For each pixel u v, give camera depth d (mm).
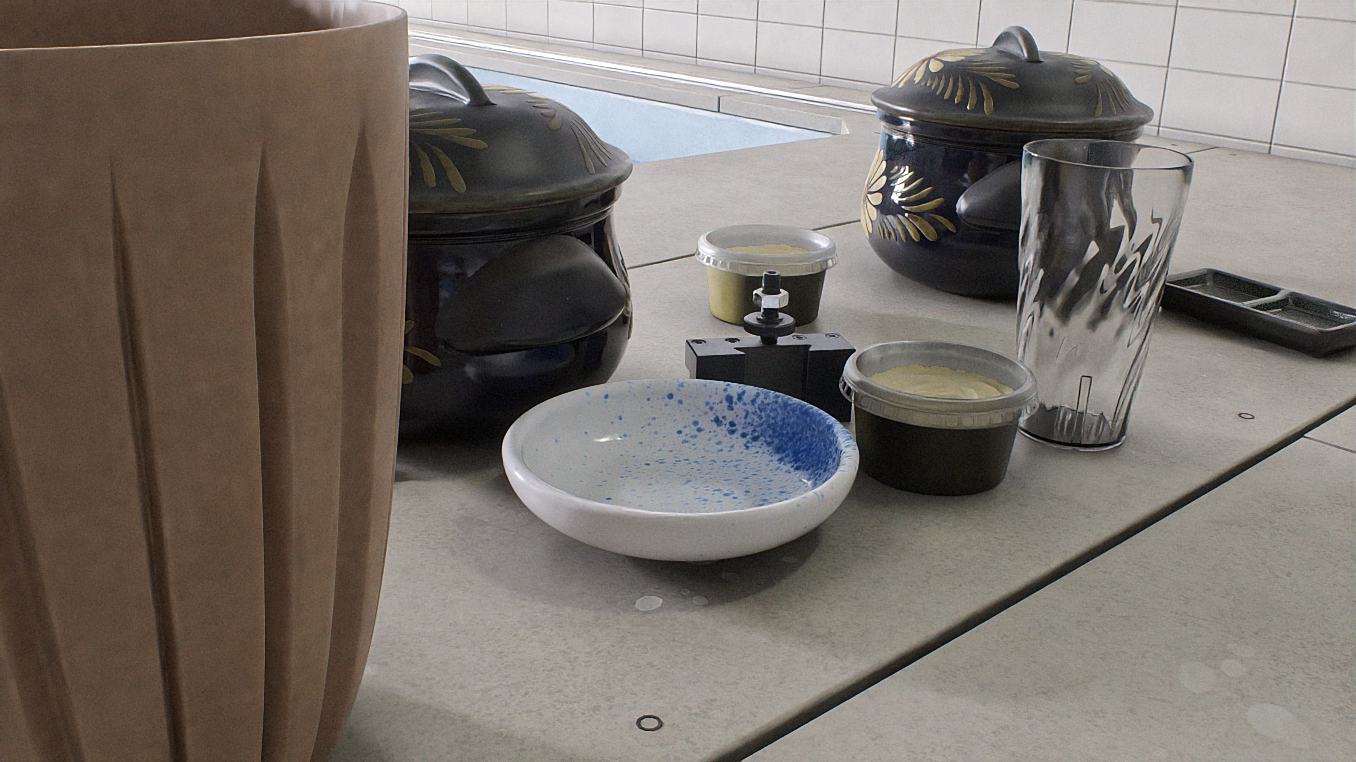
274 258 302
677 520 506
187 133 273
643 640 492
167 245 278
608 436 639
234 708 340
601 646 487
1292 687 473
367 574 376
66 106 257
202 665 326
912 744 436
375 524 373
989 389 652
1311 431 717
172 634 319
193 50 269
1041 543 577
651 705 452
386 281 346
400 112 342
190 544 309
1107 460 667
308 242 307
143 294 279
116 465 290
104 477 290
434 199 590
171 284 282
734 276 853
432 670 469
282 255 301
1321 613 525
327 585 353
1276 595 539
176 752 343
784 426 633
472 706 448
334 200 312
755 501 588
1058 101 879
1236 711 458
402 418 631
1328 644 502
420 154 605
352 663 388
